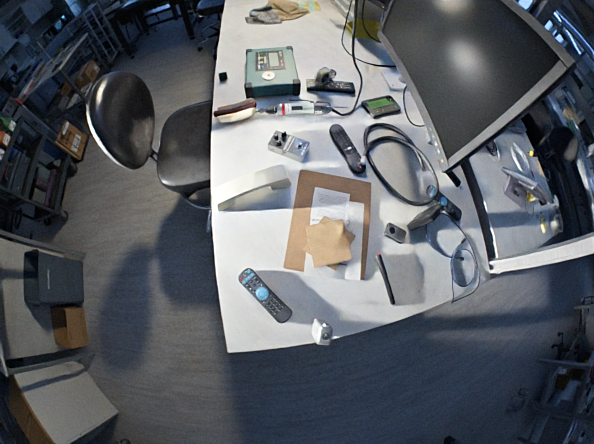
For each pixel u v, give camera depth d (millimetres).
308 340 486
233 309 506
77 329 1015
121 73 551
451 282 522
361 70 755
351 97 702
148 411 984
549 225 577
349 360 1168
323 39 823
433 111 368
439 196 580
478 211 641
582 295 1061
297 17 889
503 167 626
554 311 1104
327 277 527
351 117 674
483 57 195
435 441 873
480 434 790
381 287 523
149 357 1129
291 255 542
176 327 1209
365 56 791
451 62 275
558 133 972
